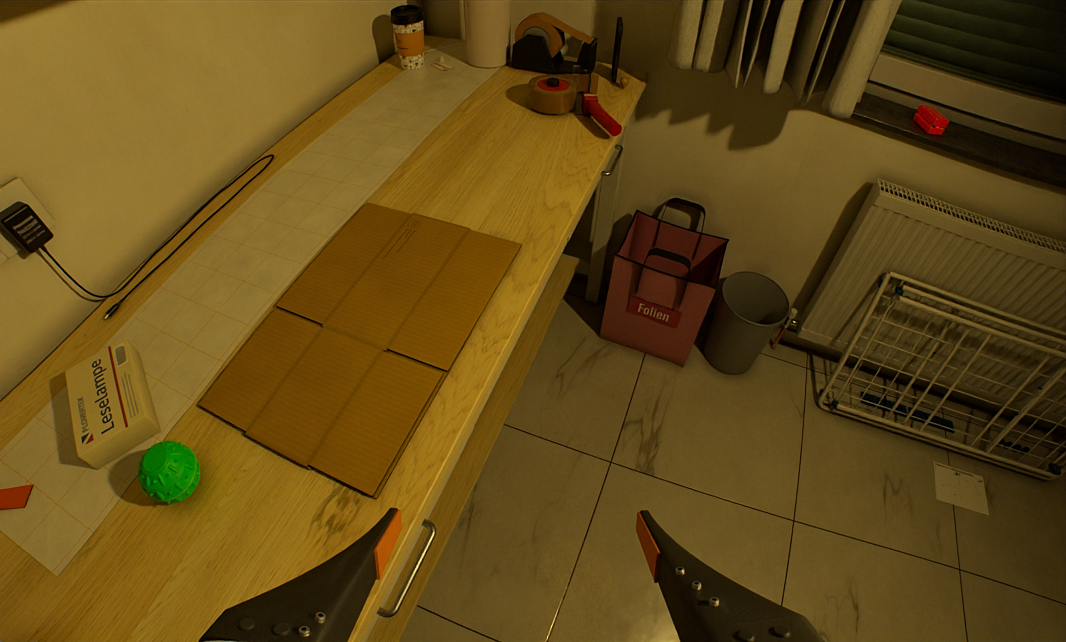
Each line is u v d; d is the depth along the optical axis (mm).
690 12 1019
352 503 571
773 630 112
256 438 609
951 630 1179
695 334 1631
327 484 584
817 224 1472
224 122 923
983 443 1558
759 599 128
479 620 1248
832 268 1484
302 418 630
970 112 1144
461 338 717
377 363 687
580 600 1286
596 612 1266
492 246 835
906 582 1272
